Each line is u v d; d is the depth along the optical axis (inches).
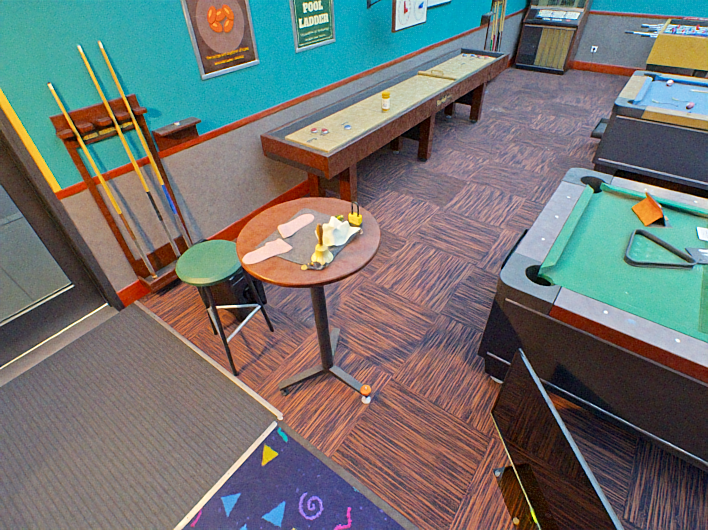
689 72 247.61
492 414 78.58
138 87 88.35
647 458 73.93
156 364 92.00
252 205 131.11
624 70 266.34
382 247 125.15
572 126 200.04
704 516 66.50
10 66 69.80
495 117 211.52
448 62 186.97
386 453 75.42
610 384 65.19
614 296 65.70
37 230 86.66
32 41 70.92
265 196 134.50
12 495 70.70
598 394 67.91
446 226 133.55
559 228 78.13
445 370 89.54
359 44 144.26
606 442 76.37
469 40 218.74
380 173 163.99
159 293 110.53
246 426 79.98
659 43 202.11
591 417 80.34
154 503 69.33
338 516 67.37
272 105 121.81
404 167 167.86
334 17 128.98
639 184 91.10
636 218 83.33
